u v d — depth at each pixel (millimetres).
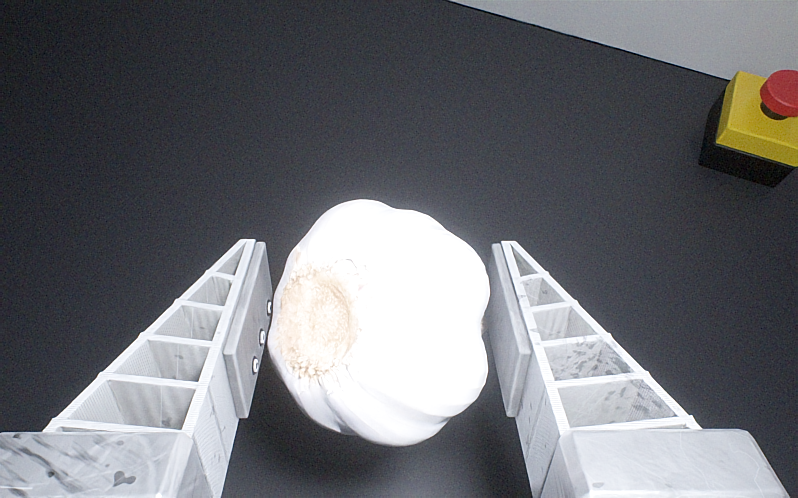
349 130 537
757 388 439
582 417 96
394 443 114
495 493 405
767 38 519
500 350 113
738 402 434
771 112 477
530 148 531
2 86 554
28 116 539
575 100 556
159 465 73
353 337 105
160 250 482
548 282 111
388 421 109
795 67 533
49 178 510
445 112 548
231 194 506
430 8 606
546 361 94
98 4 602
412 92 558
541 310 104
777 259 486
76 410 84
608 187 514
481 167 522
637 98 558
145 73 563
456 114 547
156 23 591
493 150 530
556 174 519
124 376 89
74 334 450
